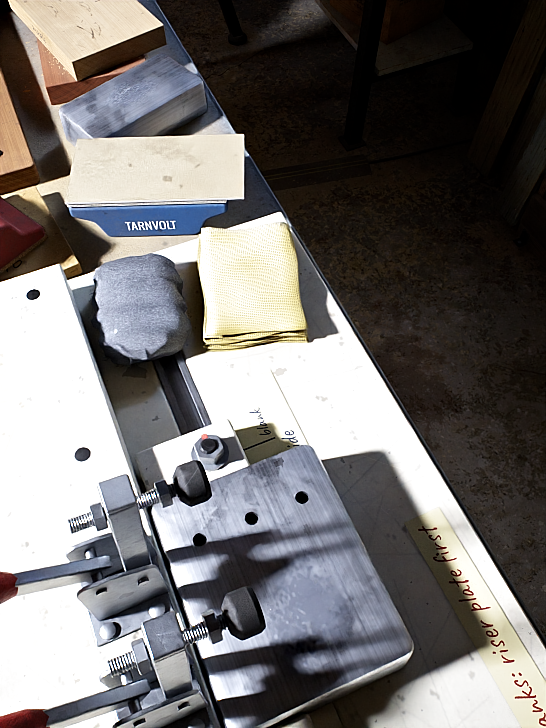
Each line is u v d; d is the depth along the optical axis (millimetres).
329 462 402
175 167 513
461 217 1782
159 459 386
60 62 614
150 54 652
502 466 1409
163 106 567
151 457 386
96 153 523
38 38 635
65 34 607
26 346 416
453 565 368
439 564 368
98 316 436
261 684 312
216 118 600
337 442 408
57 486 367
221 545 346
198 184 502
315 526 351
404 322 1607
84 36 605
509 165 1797
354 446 407
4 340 453
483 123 1804
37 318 427
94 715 266
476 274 1680
